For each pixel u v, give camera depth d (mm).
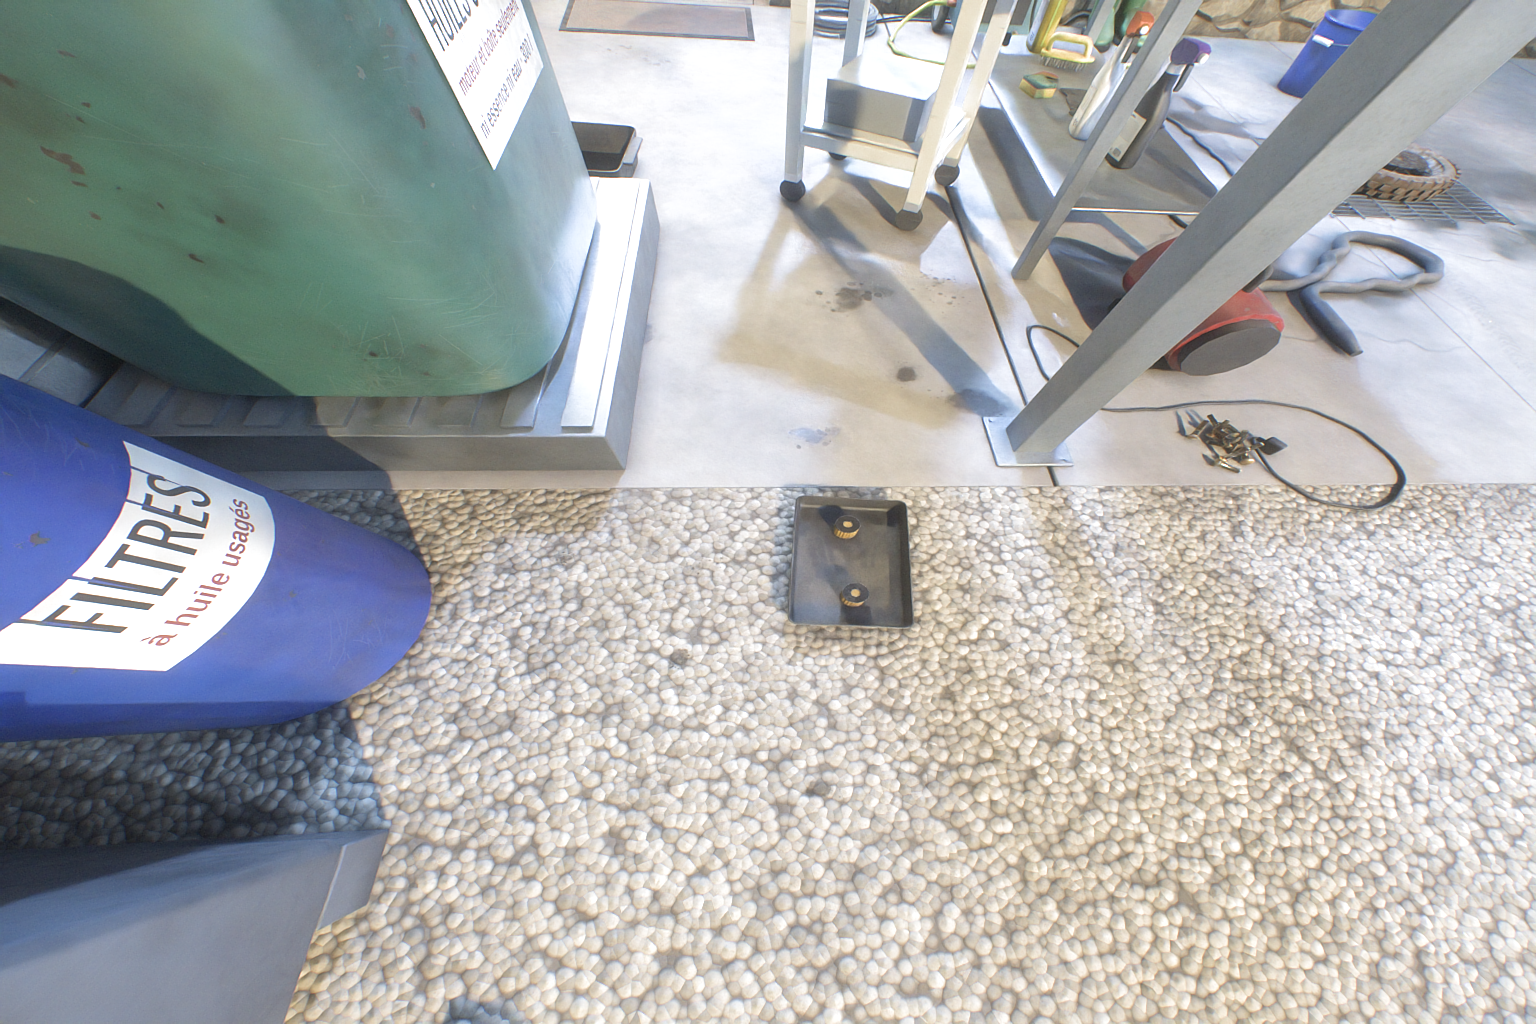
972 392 1134
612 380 907
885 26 2253
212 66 402
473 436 829
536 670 778
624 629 818
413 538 875
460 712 742
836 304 1258
